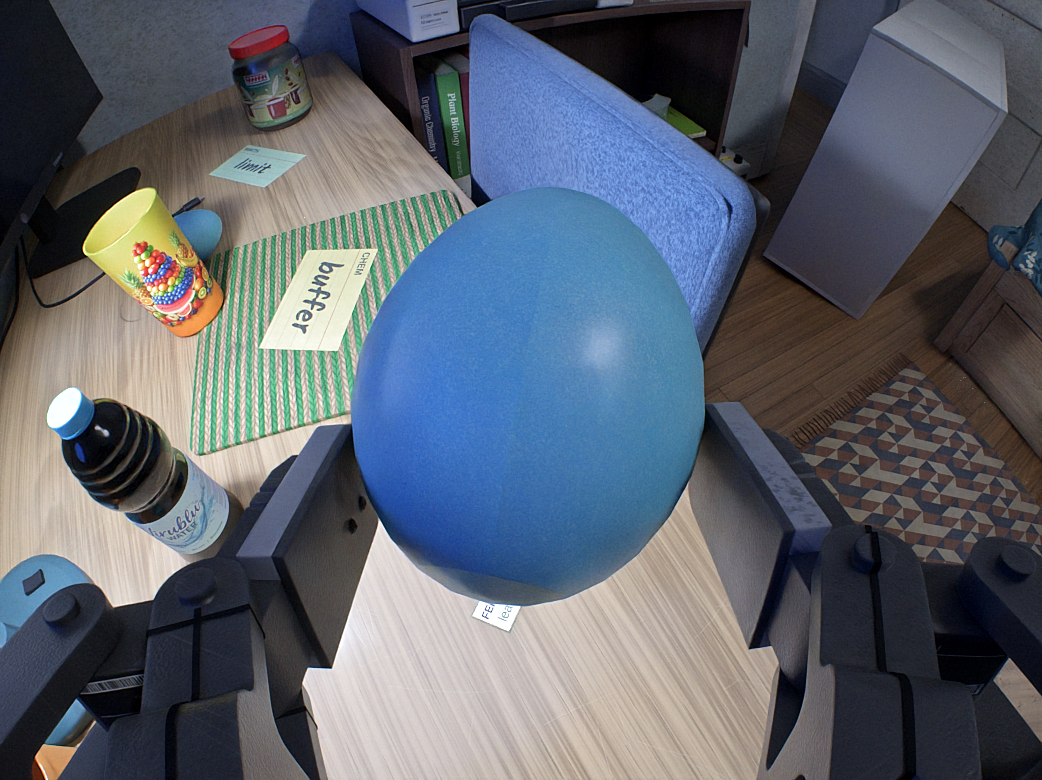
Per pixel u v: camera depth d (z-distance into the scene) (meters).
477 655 0.304
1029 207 1.406
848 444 1.175
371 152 0.607
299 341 0.435
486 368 0.064
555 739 0.275
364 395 0.075
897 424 1.197
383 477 0.072
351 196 0.556
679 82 1.122
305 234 0.516
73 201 0.623
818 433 1.205
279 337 0.439
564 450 0.064
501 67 0.458
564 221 0.076
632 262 0.075
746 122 1.560
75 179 0.692
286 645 0.061
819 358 1.327
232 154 0.645
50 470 0.383
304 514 0.067
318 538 0.071
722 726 0.272
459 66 0.835
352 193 0.559
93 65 0.649
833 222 1.251
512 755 0.271
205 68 0.779
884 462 1.143
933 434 1.175
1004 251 1.002
